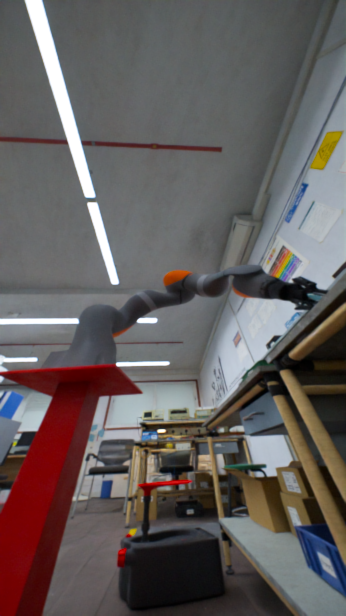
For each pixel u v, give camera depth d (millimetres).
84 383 650
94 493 3605
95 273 2744
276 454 1697
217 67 1346
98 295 2894
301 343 407
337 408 549
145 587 798
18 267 2609
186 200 2025
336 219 1086
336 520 356
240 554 1160
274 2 1163
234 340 2724
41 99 1430
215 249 2511
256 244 2051
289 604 478
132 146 1594
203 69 1351
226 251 2329
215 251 2536
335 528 350
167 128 1582
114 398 5016
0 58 1281
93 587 917
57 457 496
